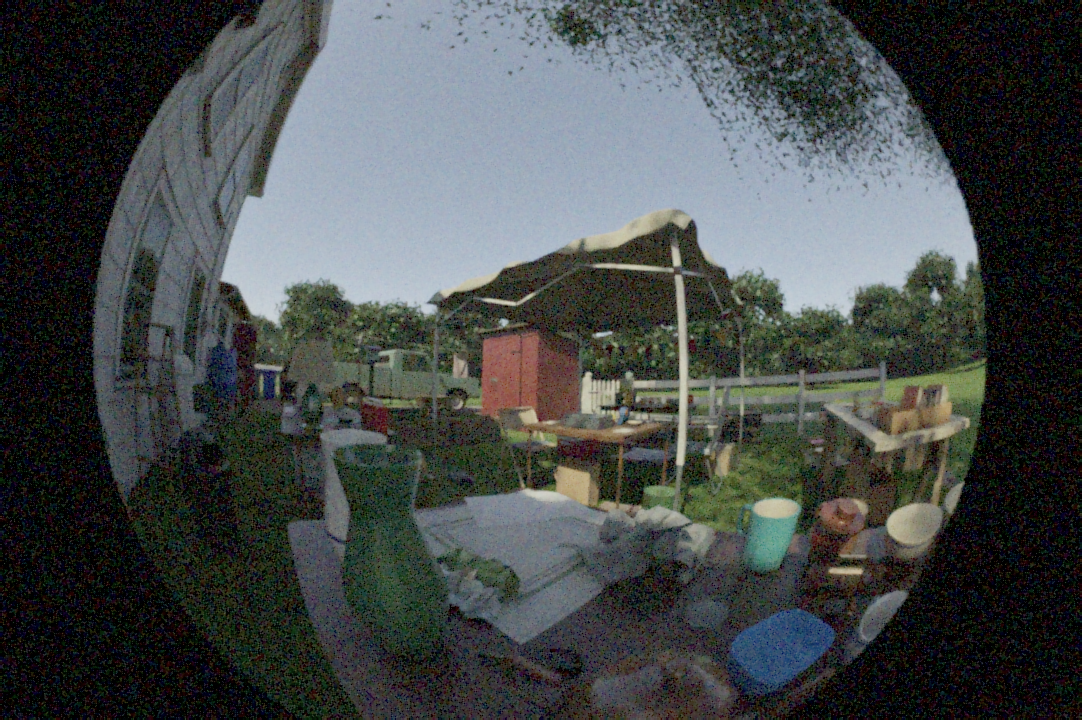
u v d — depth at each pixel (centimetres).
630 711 5.8
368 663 13.2
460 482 273.6
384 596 16.2
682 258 208.0
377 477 18.8
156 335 108.8
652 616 24.4
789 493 182.0
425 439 423.2
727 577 28.6
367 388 732.4
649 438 517.7
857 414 114.8
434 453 295.0
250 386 587.8
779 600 19.0
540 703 10.5
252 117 195.5
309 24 140.8
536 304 369.5
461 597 27.9
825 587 13.3
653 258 238.2
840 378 343.8
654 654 10.7
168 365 123.0
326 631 15.3
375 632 15.4
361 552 17.6
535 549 44.3
